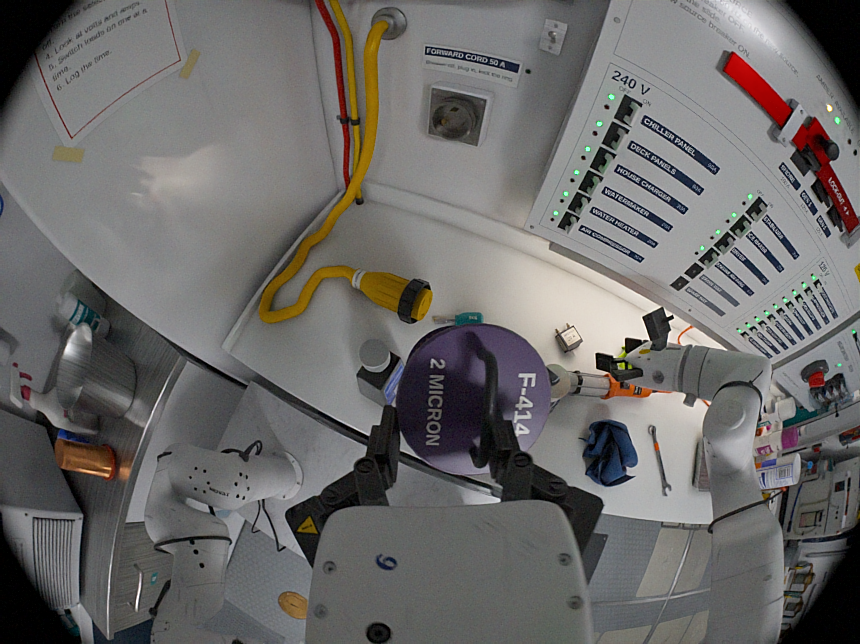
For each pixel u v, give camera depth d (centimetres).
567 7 20.3
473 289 62.6
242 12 19.0
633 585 84.8
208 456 31.6
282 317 54.3
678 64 13.8
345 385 51.3
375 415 49.2
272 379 50.4
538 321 60.1
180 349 54.3
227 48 22.2
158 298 33.5
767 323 30.2
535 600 5.4
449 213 67.8
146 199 24.8
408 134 53.5
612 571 91.9
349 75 41.9
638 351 37.4
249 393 64.3
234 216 44.7
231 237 46.3
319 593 5.9
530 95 36.9
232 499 29.6
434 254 66.3
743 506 13.3
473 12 26.5
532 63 31.5
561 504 10.3
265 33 25.9
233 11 17.6
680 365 29.1
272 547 93.6
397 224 70.1
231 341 51.5
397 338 56.3
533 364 17.5
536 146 45.2
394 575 6.7
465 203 65.0
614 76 19.9
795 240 16.6
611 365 39.1
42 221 8.7
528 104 38.5
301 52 35.8
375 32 30.0
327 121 55.9
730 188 21.0
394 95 45.7
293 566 90.6
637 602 77.7
